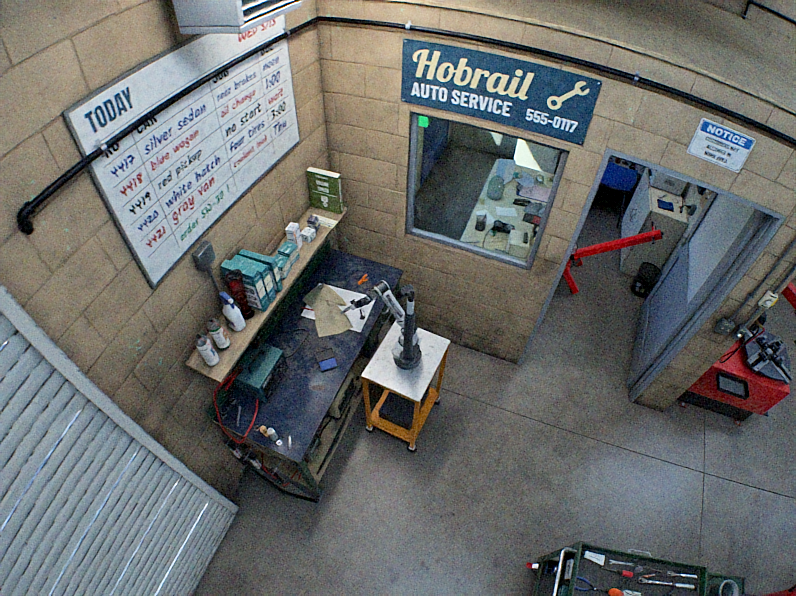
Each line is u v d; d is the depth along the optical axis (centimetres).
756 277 207.5
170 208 154.7
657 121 175.2
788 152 152.9
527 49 172.1
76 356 130.1
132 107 120.0
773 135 151.6
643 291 413.8
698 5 295.2
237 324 202.9
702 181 185.4
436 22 181.6
